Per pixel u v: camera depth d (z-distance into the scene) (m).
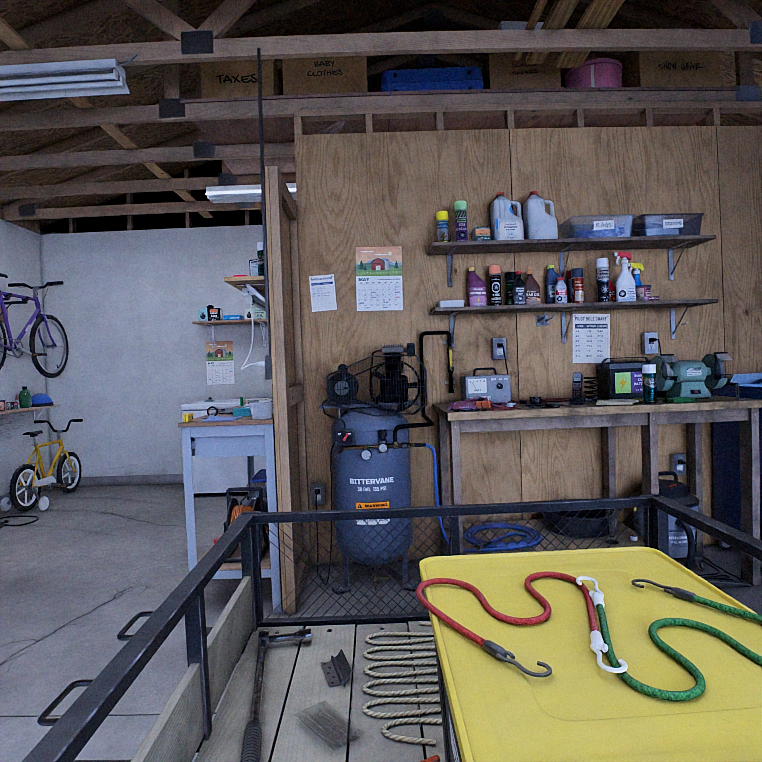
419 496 3.116
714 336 3.119
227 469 4.892
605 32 2.531
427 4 4.326
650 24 3.756
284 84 3.180
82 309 5.509
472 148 3.080
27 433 4.654
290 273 3.025
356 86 3.200
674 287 3.111
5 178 4.515
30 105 3.703
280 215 2.490
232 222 5.654
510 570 0.828
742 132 3.098
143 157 3.721
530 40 2.528
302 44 2.515
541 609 0.695
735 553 3.004
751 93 3.153
